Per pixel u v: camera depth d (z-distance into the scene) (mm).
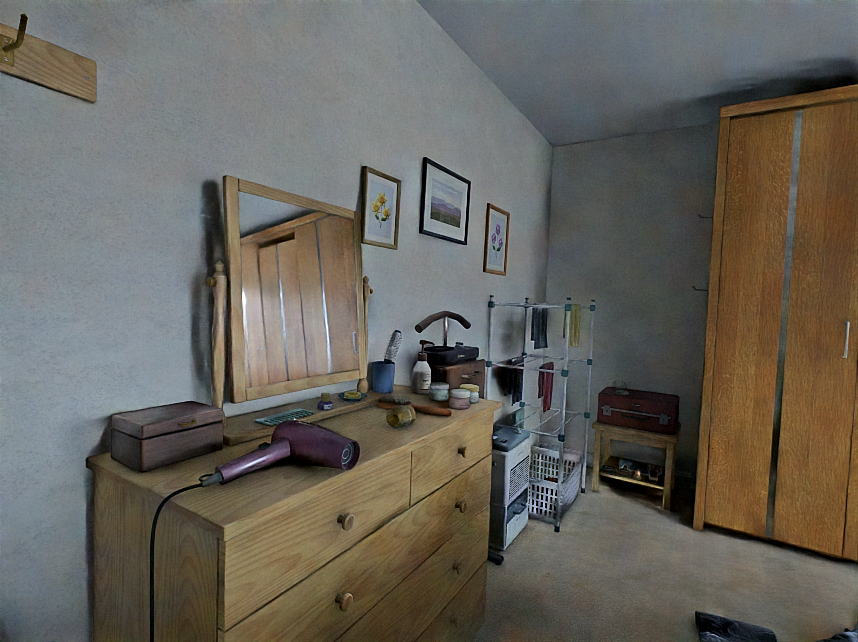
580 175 3288
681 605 1781
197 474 822
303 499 769
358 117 1536
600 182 3215
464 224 2218
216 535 652
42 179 822
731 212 2291
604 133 3089
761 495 2245
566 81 2388
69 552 890
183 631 732
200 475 818
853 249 2047
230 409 1178
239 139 1157
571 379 3349
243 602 700
